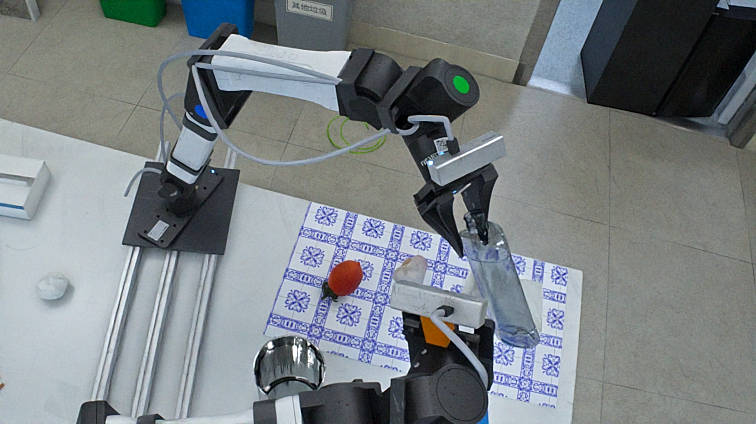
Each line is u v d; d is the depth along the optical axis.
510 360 1.141
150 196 1.231
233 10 2.417
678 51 2.333
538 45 2.453
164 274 1.144
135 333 1.092
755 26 2.227
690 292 2.130
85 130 2.251
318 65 0.806
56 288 1.081
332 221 1.275
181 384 1.029
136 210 1.208
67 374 1.031
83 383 1.026
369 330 1.147
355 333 1.141
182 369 1.065
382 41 2.620
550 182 2.348
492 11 2.386
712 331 2.046
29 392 1.002
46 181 1.243
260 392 0.901
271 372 1.016
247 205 1.276
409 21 2.517
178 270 1.174
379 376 1.100
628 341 1.996
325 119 2.404
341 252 1.236
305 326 1.138
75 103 2.320
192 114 0.912
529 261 1.270
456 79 0.761
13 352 1.038
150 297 1.135
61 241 1.178
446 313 0.578
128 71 2.444
